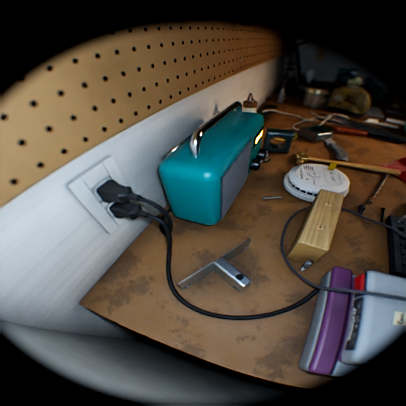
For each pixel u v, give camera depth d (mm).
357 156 515
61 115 154
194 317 261
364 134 590
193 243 346
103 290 293
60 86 141
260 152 426
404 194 403
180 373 304
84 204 232
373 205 385
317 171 415
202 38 268
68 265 246
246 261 316
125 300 281
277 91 991
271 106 799
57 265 230
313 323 229
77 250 252
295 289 280
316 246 260
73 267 254
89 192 233
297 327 243
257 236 349
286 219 373
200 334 245
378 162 493
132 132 264
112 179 258
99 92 174
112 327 393
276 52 679
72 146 175
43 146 152
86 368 164
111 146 242
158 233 365
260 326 248
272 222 369
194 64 282
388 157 510
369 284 190
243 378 471
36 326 221
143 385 179
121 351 305
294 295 274
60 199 207
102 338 344
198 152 265
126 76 191
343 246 324
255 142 368
